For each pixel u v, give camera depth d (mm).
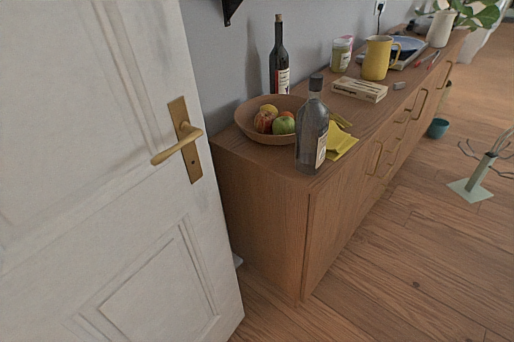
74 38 375
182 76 535
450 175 2016
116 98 457
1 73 327
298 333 1265
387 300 1359
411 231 1661
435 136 2345
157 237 636
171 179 608
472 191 1869
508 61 3614
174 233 702
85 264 503
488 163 1703
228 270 1006
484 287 1385
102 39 409
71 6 360
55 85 376
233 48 911
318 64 1379
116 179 508
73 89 395
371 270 1482
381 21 1778
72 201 457
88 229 484
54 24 352
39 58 351
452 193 1880
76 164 435
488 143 2288
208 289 945
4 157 357
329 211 926
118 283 604
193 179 663
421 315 1299
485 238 1600
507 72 3351
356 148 863
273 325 1296
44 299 461
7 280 404
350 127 957
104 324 612
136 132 511
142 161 543
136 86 470
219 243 882
